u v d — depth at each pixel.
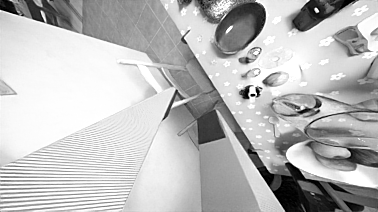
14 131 0.369
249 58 0.247
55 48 0.566
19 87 0.419
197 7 0.292
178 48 1.053
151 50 1.229
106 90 0.678
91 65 0.674
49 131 0.428
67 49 0.608
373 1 0.174
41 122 0.423
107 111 0.628
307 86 0.271
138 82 0.923
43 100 0.452
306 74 0.260
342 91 0.246
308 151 0.345
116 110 0.671
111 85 0.719
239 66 0.321
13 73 0.422
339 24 0.201
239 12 0.229
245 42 0.268
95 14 1.346
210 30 0.307
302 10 0.188
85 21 1.515
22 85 0.427
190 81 1.203
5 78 0.403
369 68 0.211
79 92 0.563
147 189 0.611
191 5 0.296
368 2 0.176
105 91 0.670
